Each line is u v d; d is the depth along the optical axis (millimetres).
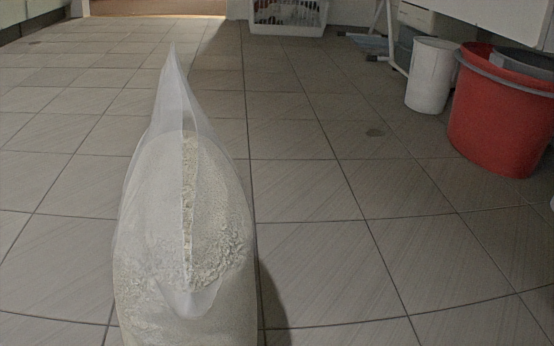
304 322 415
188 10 2548
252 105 1038
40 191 603
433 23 1135
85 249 494
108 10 2465
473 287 461
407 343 384
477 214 621
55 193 604
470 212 627
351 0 2261
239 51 1571
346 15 2302
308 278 484
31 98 982
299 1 2003
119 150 763
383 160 796
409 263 512
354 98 1140
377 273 494
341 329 407
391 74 1413
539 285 451
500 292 448
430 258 520
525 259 505
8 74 1159
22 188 603
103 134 821
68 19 2132
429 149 853
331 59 1557
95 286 435
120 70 1254
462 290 457
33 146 742
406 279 482
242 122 932
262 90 1152
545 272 474
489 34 1198
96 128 846
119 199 612
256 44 1706
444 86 1016
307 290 464
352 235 569
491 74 706
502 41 1127
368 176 734
